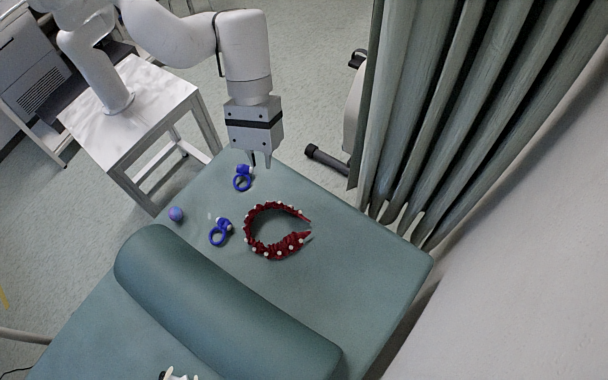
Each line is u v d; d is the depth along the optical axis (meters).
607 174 0.207
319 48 1.978
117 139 0.801
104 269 1.285
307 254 0.671
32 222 1.412
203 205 0.735
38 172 1.583
